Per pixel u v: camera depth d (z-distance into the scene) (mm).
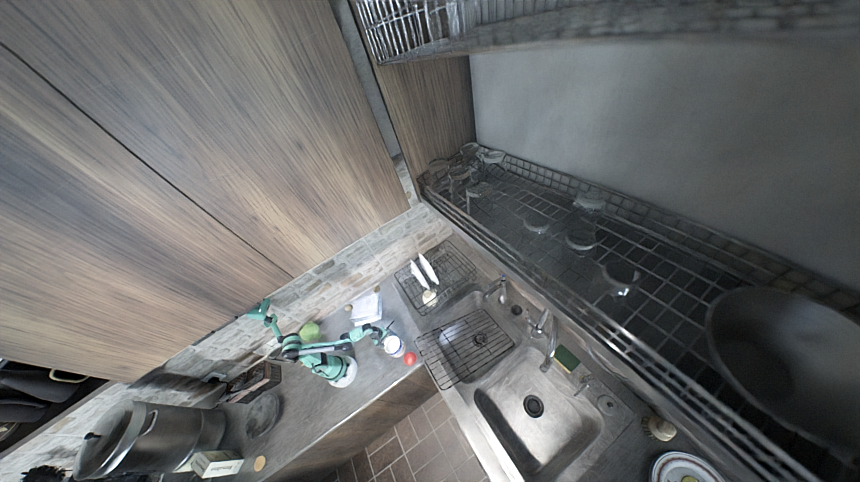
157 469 761
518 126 524
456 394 868
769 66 192
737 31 86
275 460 866
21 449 748
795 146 204
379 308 1200
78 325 425
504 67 463
